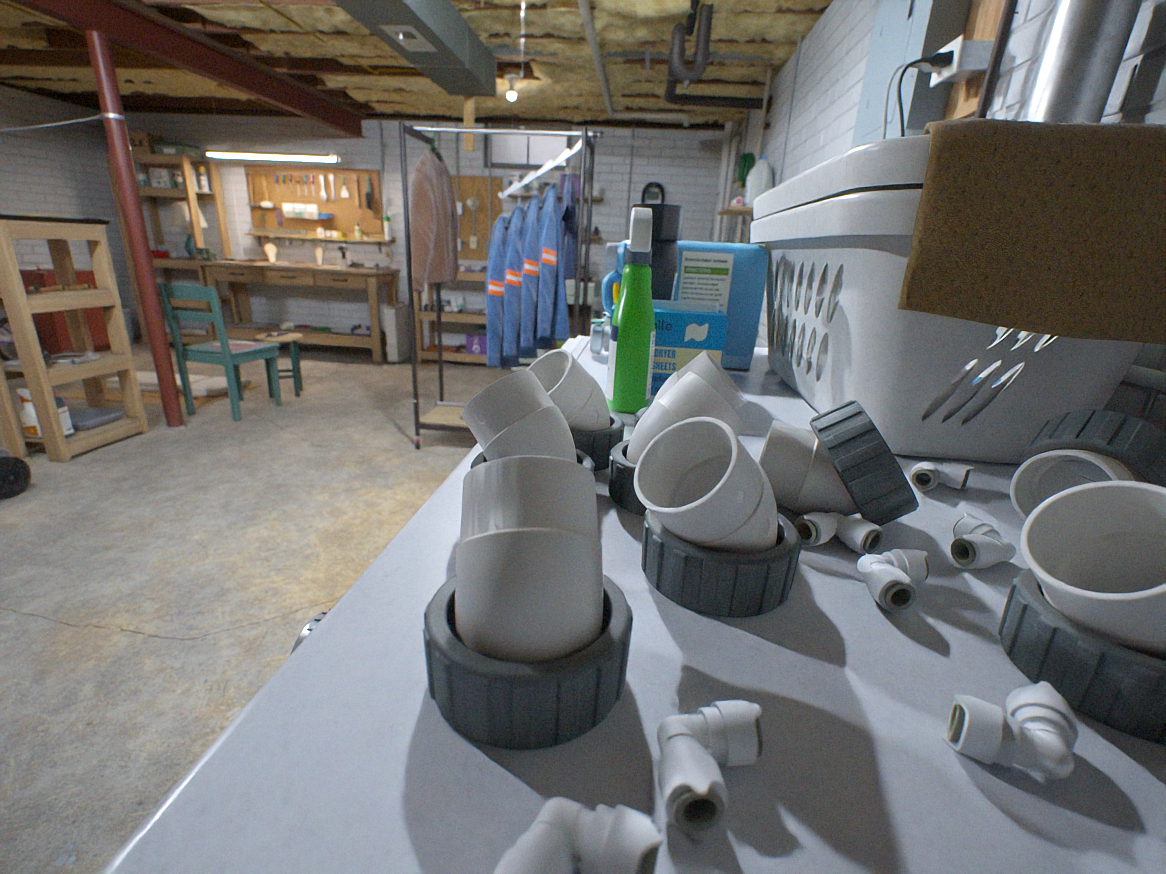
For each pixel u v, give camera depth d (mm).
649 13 2594
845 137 2084
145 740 1342
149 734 1359
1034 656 284
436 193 2948
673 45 2534
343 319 5973
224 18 3031
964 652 307
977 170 448
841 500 423
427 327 5900
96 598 1841
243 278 5406
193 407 3697
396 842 195
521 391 418
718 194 4900
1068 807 221
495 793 215
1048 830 211
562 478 256
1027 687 253
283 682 262
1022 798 224
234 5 2877
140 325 5734
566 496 253
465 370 5383
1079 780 233
